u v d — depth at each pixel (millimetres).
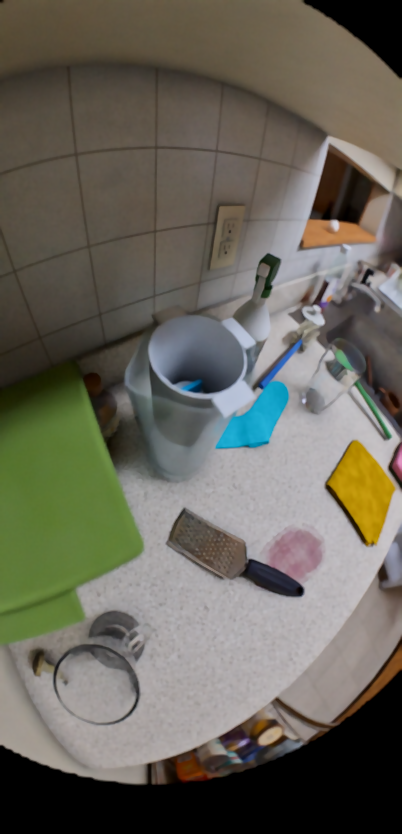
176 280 398
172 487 361
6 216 204
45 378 226
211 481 366
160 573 283
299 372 511
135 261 333
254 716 235
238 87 193
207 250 384
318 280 668
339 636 608
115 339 419
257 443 393
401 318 727
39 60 96
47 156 185
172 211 303
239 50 90
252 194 340
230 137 252
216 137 246
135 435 418
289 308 675
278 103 214
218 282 455
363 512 294
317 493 339
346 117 141
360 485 326
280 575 254
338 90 87
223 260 412
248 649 206
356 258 774
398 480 320
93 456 179
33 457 176
